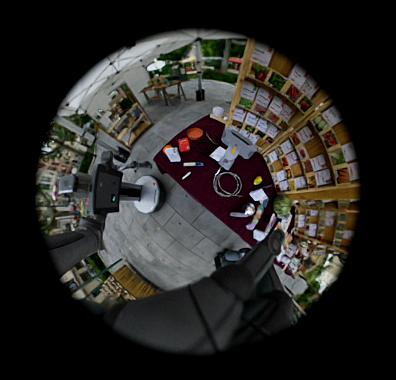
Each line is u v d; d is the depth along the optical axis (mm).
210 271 1120
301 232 298
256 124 293
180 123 1381
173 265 1170
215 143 477
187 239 1205
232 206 488
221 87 1599
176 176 520
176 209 1249
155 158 542
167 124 1406
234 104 193
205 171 512
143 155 1368
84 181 163
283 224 436
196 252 1178
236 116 290
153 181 1034
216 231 1191
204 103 1434
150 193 1024
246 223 473
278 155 324
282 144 258
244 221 475
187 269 1150
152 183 1032
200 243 1188
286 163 278
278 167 407
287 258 316
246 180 494
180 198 1257
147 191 1029
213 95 1488
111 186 376
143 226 1261
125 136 1530
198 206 1234
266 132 289
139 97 1130
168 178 1291
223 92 1514
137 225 1269
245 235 466
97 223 103
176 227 1229
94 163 1744
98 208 245
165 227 1238
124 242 1264
